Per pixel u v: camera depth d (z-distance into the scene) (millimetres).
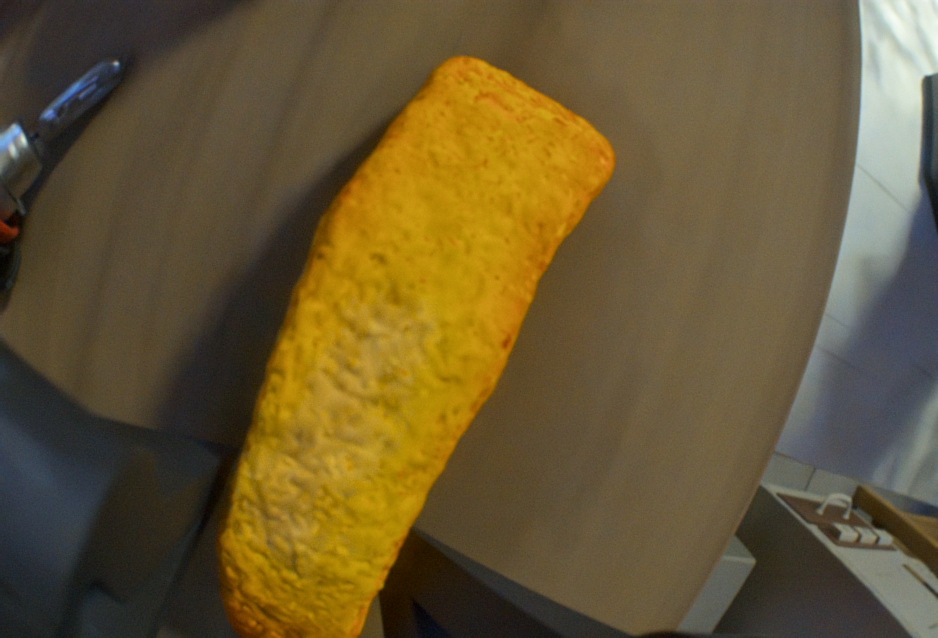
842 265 235
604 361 100
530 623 59
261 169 91
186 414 99
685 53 89
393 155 64
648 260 97
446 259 64
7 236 72
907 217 230
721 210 95
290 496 65
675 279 97
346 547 66
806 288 98
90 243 92
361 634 110
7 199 69
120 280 94
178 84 87
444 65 72
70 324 95
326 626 70
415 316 64
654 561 108
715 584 801
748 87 91
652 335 99
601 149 75
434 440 66
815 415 249
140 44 84
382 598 90
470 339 65
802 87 90
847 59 89
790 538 804
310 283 63
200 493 60
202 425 100
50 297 94
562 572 108
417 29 88
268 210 93
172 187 91
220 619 109
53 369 97
